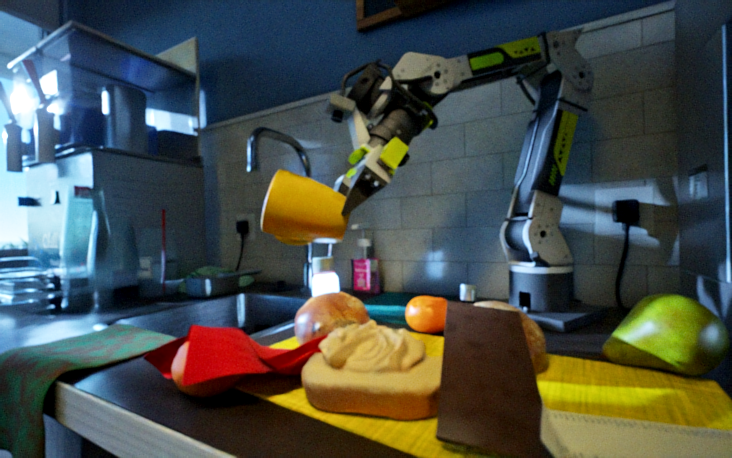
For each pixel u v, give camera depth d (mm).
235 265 1090
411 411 251
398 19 818
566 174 642
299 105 947
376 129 480
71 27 781
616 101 603
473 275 729
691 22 471
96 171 802
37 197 951
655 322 317
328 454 223
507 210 694
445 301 480
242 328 753
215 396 308
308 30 950
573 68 536
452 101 744
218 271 997
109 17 1471
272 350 385
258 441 239
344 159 882
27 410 344
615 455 211
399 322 532
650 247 584
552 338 445
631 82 593
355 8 875
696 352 298
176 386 330
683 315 308
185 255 994
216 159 1126
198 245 1031
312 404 276
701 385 301
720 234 404
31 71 774
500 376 258
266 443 237
